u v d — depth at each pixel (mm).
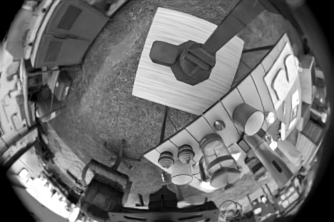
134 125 1163
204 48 242
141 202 1702
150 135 1172
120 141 1264
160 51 378
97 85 1032
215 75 443
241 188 1739
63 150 1709
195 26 373
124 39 852
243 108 262
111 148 1335
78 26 475
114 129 1217
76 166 1885
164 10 353
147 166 1397
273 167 136
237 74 887
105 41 845
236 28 137
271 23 565
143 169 1456
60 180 2682
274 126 309
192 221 67
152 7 719
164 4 704
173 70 443
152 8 724
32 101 736
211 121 320
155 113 1095
